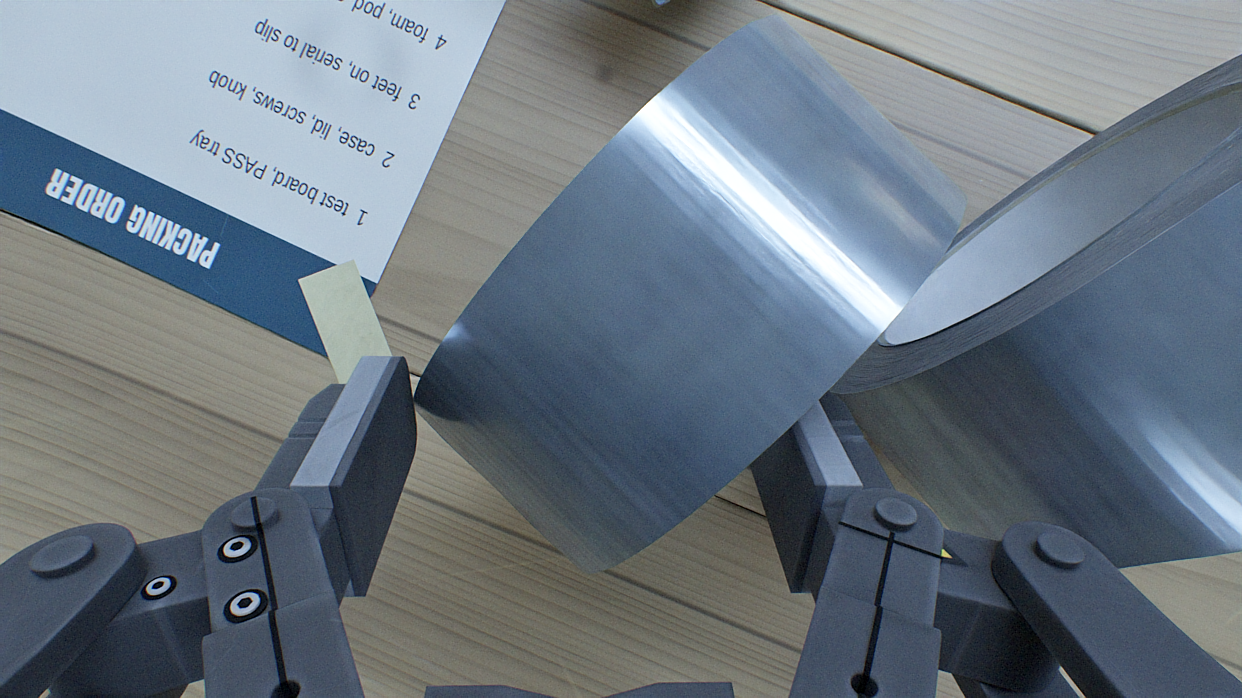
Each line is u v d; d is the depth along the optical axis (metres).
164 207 0.212
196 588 0.082
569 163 0.211
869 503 0.092
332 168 0.211
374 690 0.213
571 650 0.213
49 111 0.212
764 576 0.212
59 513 0.214
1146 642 0.075
